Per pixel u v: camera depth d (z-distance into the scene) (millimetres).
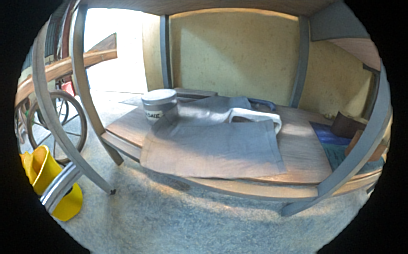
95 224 145
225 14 447
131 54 7863
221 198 346
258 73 570
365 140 61
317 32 233
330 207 162
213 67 639
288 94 559
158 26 586
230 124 351
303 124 380
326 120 398
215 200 340
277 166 227
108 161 457
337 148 231
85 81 258
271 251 107
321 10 126
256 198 196
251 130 307
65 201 115
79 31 151
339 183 95
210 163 252
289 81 523
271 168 226
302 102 544
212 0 327
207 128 371
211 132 352
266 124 282
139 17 8814
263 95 620
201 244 181
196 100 536
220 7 407
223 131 351
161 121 351
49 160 138
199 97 523
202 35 555
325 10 104
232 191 205
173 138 326
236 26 471
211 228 239
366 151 52
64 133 161
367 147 52
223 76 648
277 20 371
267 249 122
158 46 668
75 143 518
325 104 478
